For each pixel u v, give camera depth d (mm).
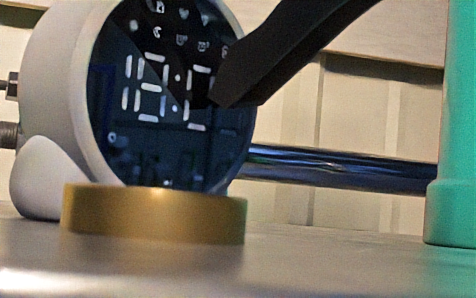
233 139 299
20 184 259
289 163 665
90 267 103
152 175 272
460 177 408
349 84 908
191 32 284
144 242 180
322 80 895
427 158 931
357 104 910
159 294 93
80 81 251
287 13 266
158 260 126
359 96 911
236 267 126
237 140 301
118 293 92
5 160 800
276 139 881
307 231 505
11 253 114
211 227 196
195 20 285
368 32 862
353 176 681
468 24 415
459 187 402
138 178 268
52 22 267
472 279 149
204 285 95
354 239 396
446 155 418
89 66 254
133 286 92
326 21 284
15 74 441
